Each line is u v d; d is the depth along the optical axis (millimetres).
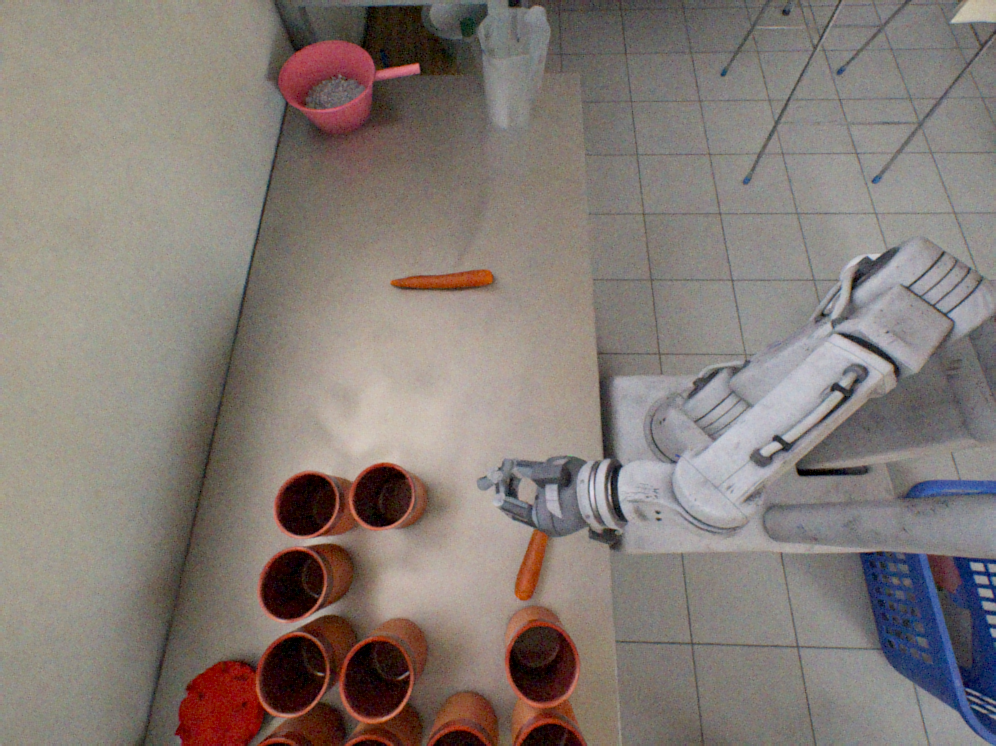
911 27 2007
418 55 1305
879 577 1224
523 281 731
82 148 460
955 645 1197
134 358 527
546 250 749
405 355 694
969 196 1704
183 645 572
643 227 1701
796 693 1203
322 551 531
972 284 298
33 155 413
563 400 663
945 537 375
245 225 749
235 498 630
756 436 310
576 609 572
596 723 532
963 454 1394
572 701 540
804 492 648
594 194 1758
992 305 293
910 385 485
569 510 379
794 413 303
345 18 1199
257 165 783
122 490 512
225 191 695
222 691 534
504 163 812
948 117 1833
